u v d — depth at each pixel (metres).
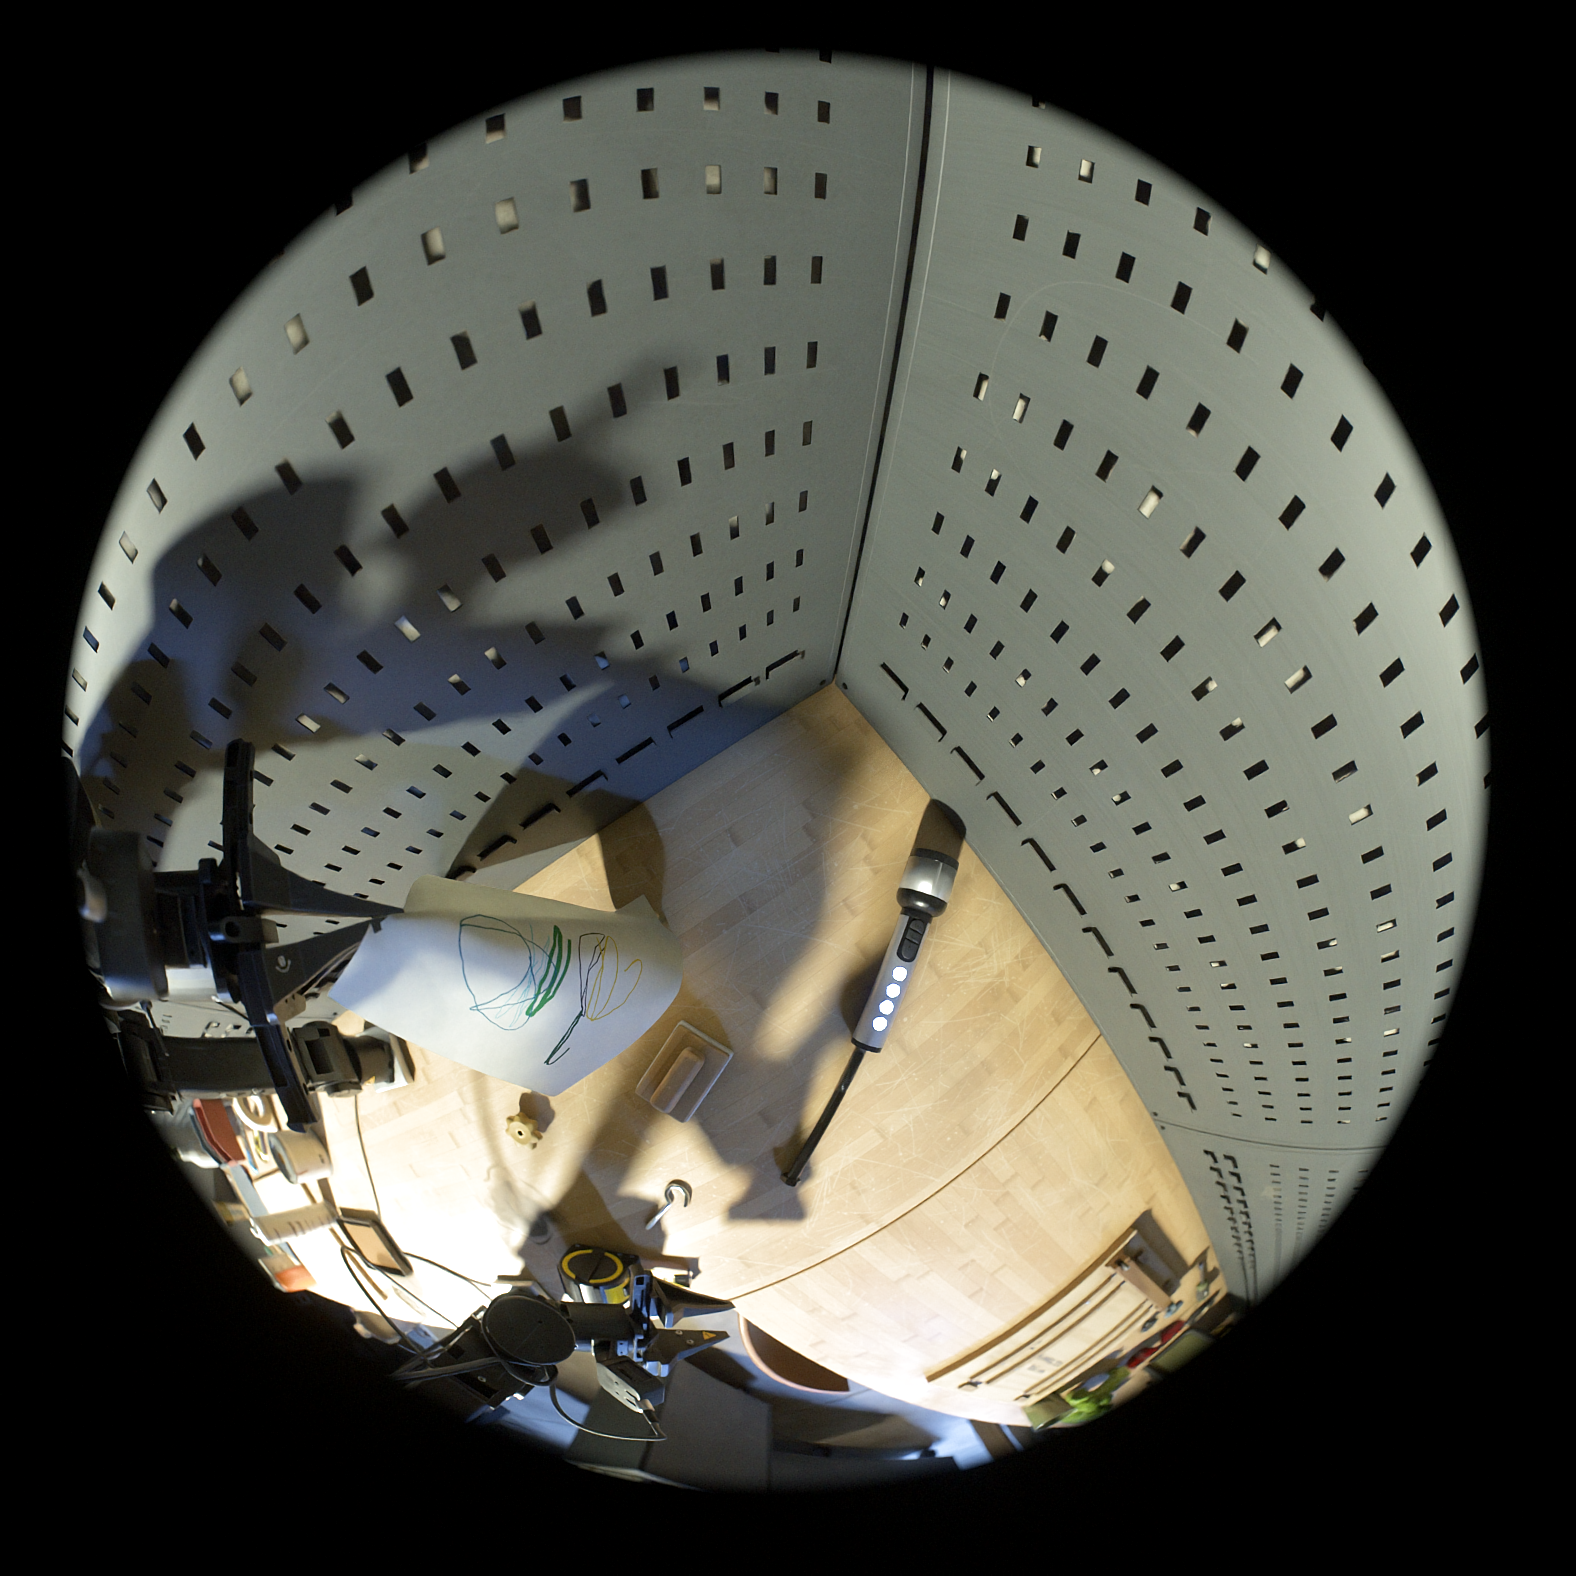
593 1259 0.232
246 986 0.061
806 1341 0.202
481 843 0.318
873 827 0.451
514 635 0.201
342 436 0.094
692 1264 0.260
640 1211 0.288
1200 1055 0.208
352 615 0.123
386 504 0.102
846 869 0.434
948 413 0.181
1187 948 0.209
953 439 0.192
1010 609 0.238
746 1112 0.341
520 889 0.419
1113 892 0.269
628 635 0.258
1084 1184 0.275
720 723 0.426
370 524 0.102
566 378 0.112
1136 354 0.077
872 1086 0.351
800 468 0.224
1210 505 0.095
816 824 0.452
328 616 0.113
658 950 0.325
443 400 0.087
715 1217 0.290
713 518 0.223
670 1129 0.331
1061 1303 0.171
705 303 0.110
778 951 0.404
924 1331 0.197
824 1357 0.184
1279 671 0.099
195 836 0.085
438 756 0.221
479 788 0.269
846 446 0.226
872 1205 0.296
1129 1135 0.294
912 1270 0.252
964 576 0.255
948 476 0.213
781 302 0.123
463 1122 0.308
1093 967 0.328
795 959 0.401
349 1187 0.208
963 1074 0.352
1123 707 0.198
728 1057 0.346
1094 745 0.232
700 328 0.121
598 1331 0.117
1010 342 0.120
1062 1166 0.292
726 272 0.099
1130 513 0.134
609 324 0.101
